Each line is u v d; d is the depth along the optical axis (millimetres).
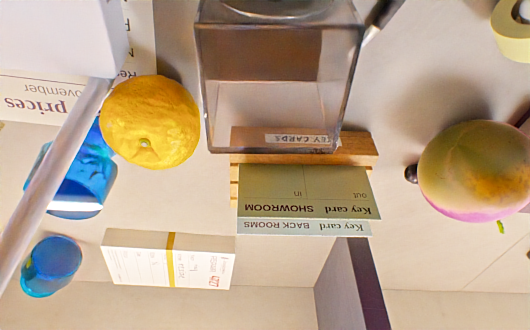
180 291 497
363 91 266
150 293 492
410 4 219
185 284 452
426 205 372
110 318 465
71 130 185
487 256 453
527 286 520
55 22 190
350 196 262
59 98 268
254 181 268
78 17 188
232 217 385
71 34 195
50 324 454
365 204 257
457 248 438
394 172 333
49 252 386
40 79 256
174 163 248
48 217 383
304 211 250
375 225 399
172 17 224
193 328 464
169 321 468
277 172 276
